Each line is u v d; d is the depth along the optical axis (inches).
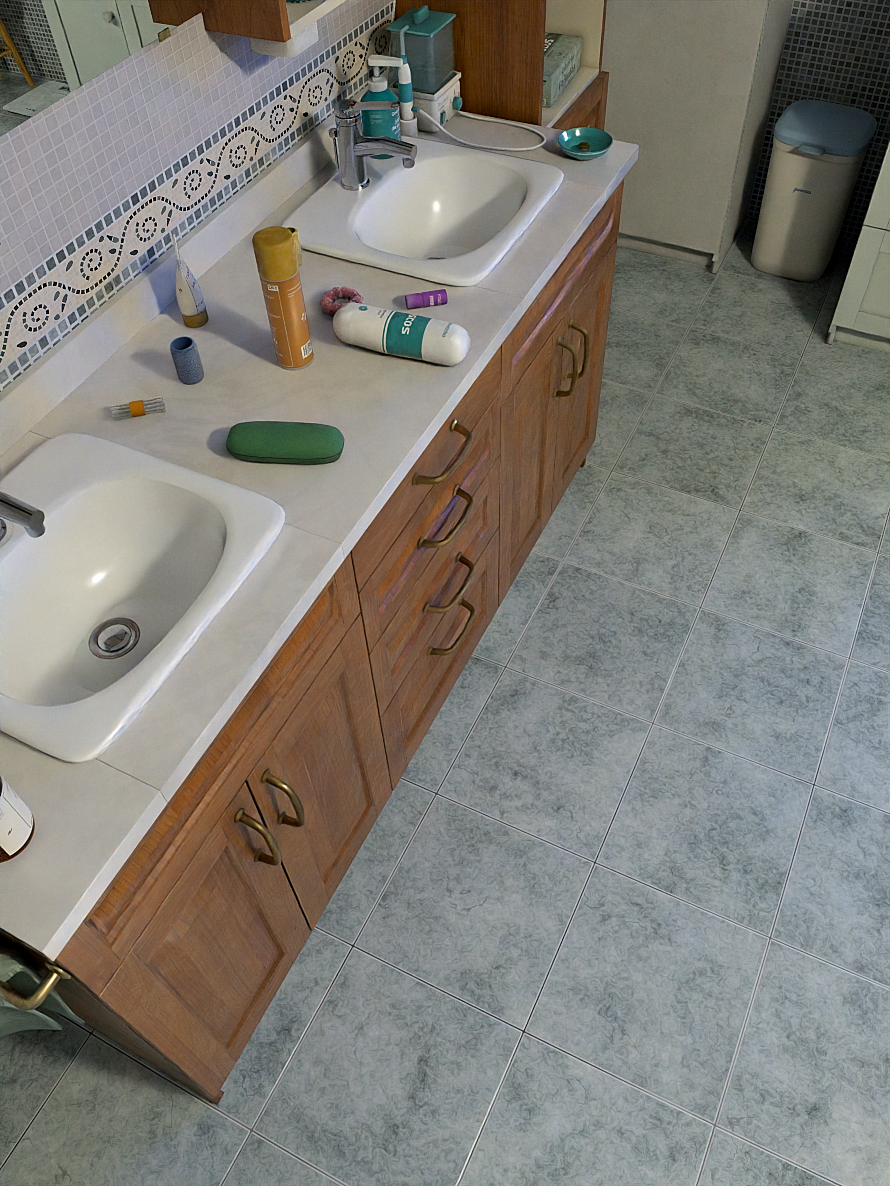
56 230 50.62
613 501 94.27
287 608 44.13
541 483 81.62
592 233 70.77
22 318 50.55
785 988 64.56
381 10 71.48
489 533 71.82
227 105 59.56
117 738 39.76
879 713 77.93
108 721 39.77
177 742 39.82
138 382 55.17
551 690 80.62
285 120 65.48
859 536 90.19
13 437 51.88
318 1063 62.73
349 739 59.75
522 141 72.03
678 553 89.69
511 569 81.49
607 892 69.39
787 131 104.69
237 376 55.13
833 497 93.53
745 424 100.70
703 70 100.72
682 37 99.24
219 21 54.61
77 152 50.08
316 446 49.15
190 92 56.19
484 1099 60.98
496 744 77.55
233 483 49.51
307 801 56.44
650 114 106.82
